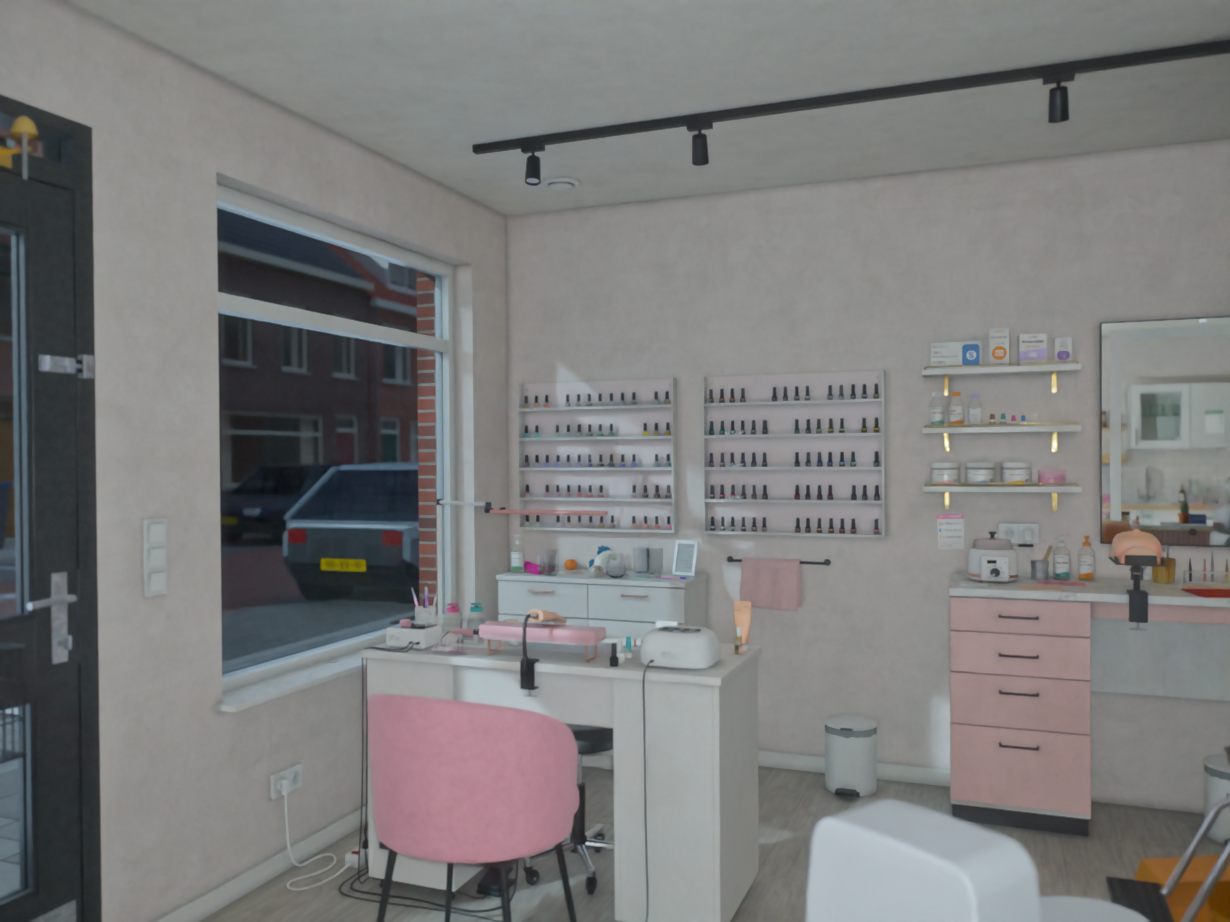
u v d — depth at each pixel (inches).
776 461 173.25
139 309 110.02
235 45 112.12
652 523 181.81
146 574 110.37
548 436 189.32
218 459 121.08
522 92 127.16
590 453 186.17
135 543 109.41
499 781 94.90
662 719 111.21
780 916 117.55
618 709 113.14
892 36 110.97
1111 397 152.82
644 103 131.43
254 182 127.09
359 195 147.98
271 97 128.28
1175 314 150.71
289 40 110.88
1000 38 111.71
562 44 112.48
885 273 166.30
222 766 121.55
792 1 102.25
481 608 139.09
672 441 177.89
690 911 110.27
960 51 115.22
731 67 119.48
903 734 166.11
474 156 153.96
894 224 165.67
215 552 120.57
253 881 125.86
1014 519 159.38
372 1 101.58
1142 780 153.10
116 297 107.15
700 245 178.04
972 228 161.19
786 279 172.42
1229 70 121.53
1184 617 137.08
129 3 101.64
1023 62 118.59
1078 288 155.57
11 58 95.83
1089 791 138.85
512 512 129.91
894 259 165.73
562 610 173.84
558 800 99.06
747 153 153.43
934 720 164.26
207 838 119.21
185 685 116.06
